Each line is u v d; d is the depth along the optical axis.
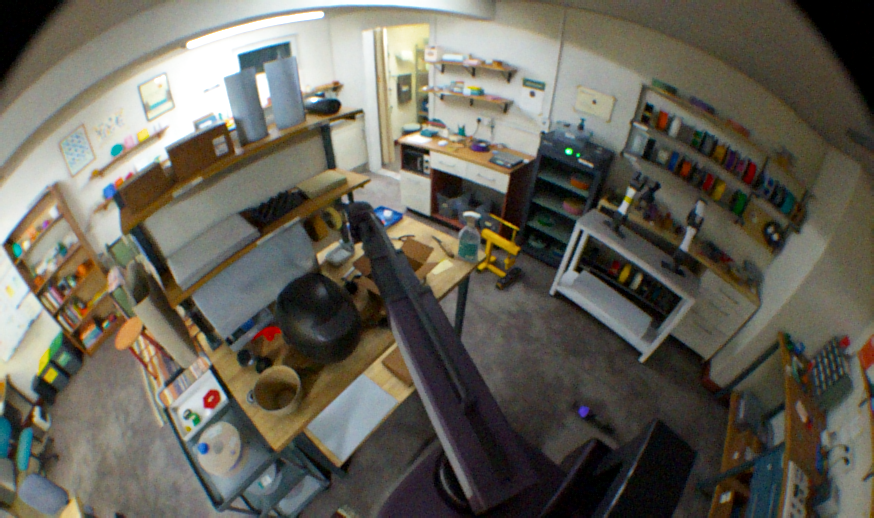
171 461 1.566
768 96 0.648
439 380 0.481
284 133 0.709
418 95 4.264
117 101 1.224
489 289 2.525
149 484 1.432
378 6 1.084
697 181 1.454
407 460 1.702
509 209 2.510
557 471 0.532
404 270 0.644
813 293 0.845
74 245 1.536
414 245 1.234
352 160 3.624
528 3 1.356
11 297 0.948
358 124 3.320
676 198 1.777
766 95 0.658
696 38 0.676
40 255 1.217
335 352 0.932
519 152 2.418
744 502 1.087
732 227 1.527
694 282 1.566
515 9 1.456
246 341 1.088
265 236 0.857
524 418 1.855
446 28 1.901
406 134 4.451
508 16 1.540
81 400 1.720
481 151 2.369
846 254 0.497
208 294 0.823
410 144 2.520
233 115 0.619
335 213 1.132
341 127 3.165
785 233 1.128
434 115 2.744
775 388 1.356
